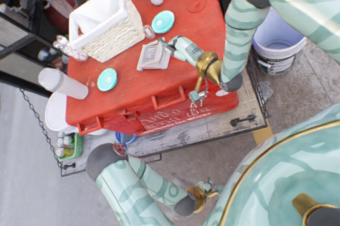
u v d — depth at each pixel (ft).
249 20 0.898
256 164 0.683
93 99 2.376
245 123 3.346
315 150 0.582
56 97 3.932
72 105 2.508
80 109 2.423
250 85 3.497
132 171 1.029
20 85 4.431
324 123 0.653
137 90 2.127
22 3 3.574
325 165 0.563
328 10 0.669
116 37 2.159
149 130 3.578
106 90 2.231
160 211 0.919
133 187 0.945
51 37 5.708
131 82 2.197
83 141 4.792
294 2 0.711
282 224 0.595
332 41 0.704
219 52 1.848
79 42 2.069
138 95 2.109
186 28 2.096
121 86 2.243
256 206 0.599
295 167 0.591
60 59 4.707
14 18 3.215
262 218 0.587
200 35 1.994
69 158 4.465
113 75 2.243
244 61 1.173
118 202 0.902
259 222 0.583
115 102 2.214
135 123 2.508
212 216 0.774
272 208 0.604
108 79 2.265
